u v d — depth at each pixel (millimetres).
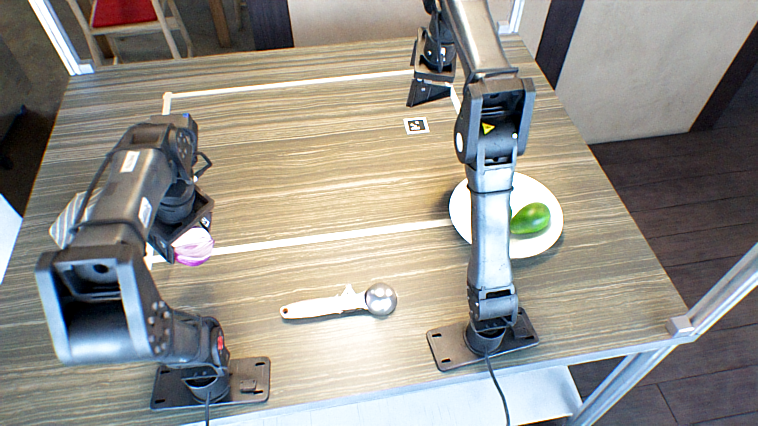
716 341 1757
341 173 1147
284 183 1127
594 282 973
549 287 965
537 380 1431
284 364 867
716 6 1891
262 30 1639
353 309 924
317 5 1612
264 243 1024
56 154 1178
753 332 1779
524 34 1835
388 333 904
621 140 2387
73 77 1360
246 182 1128
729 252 1990
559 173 1152
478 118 657
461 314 929
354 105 1296
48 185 1118
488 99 685
